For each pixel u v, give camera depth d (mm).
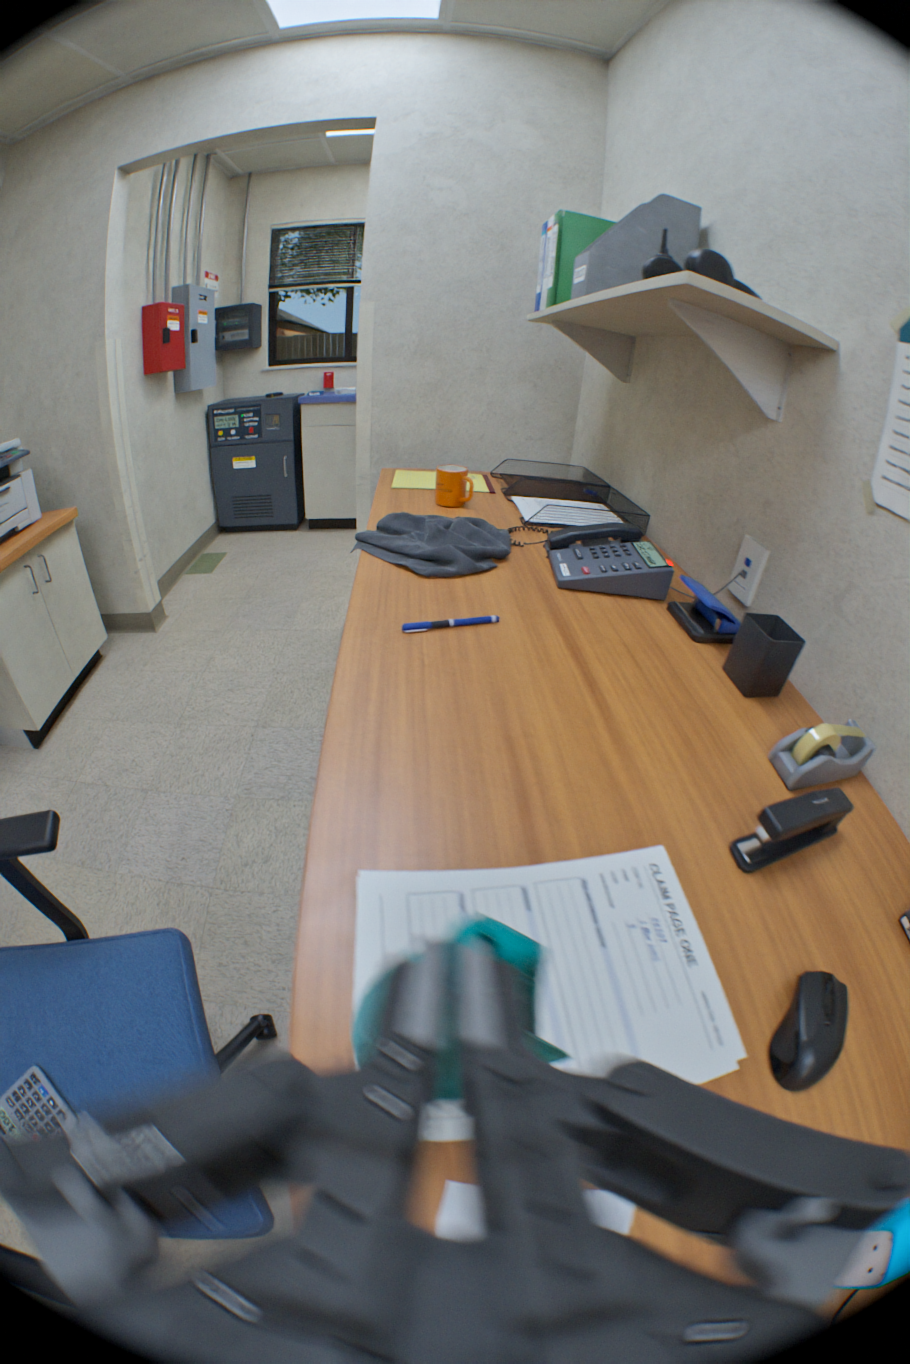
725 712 565
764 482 672
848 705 514
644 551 837
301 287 2277
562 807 434
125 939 492
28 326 983
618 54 514
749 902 341
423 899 346
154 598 1887
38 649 1209
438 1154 184
